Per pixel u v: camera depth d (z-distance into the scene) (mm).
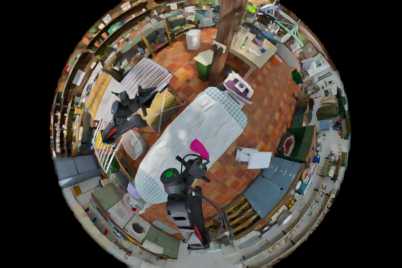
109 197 1015
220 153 549
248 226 668
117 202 1142
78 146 677
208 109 565
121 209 1054
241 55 781
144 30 649
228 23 269
